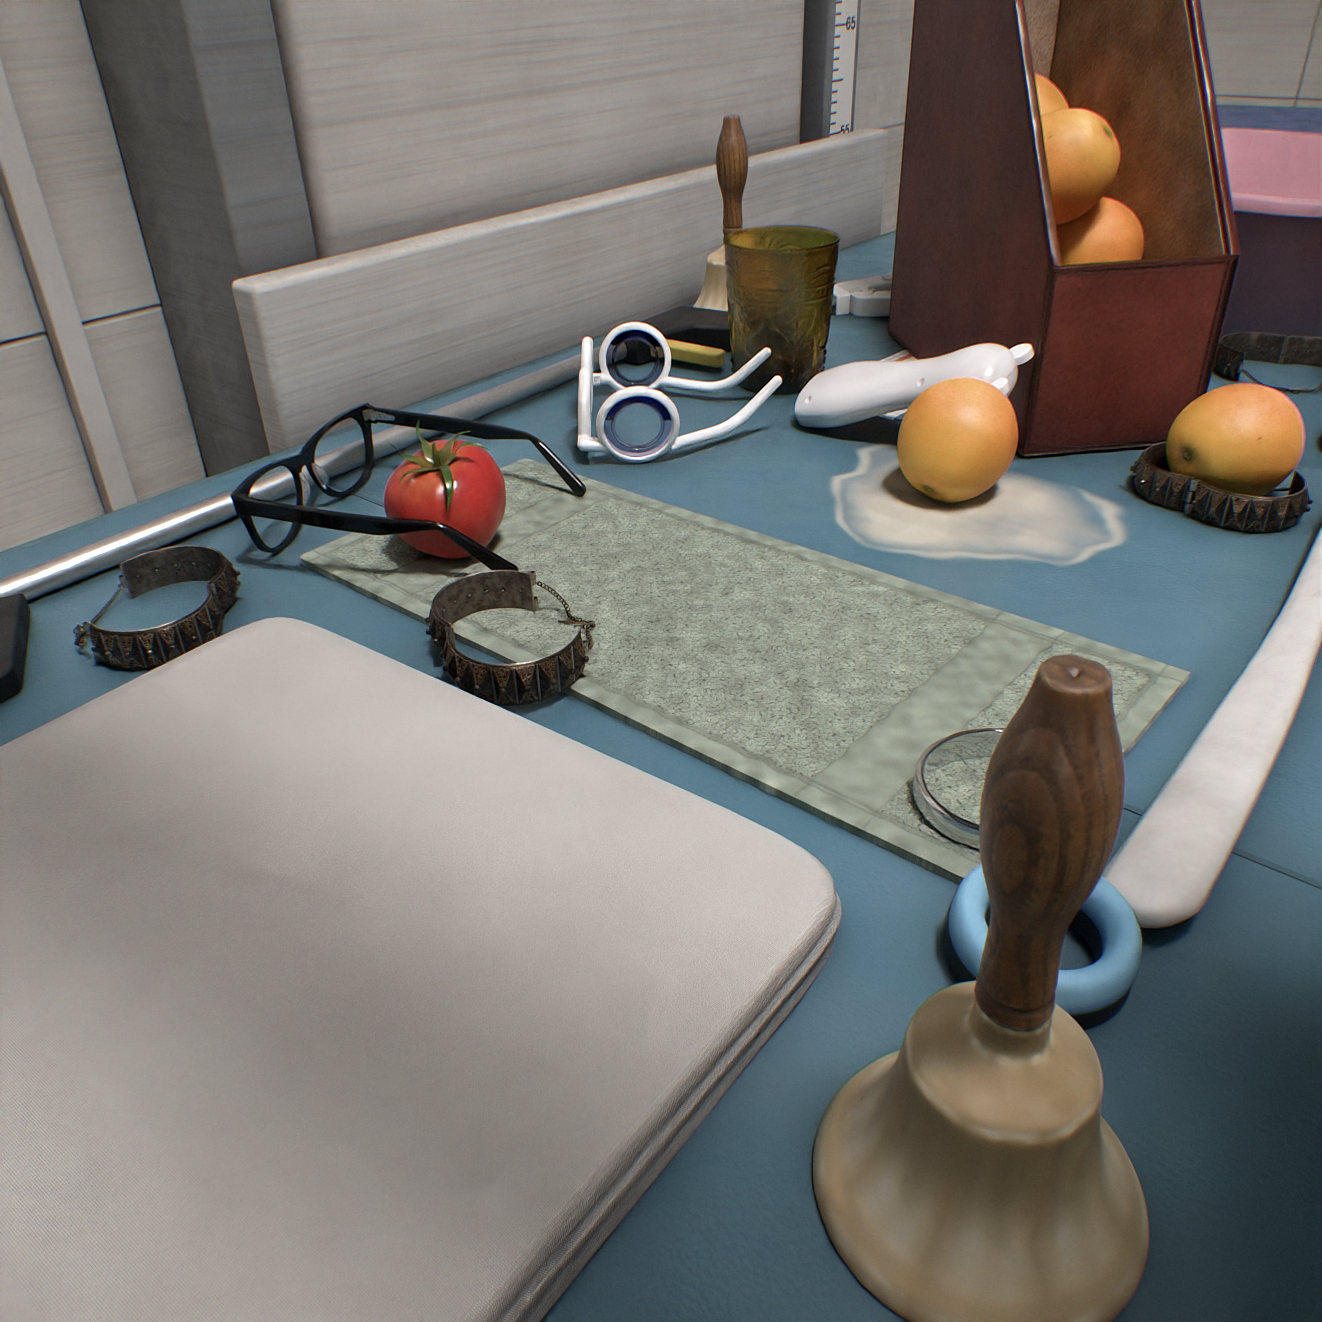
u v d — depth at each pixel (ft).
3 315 2.453
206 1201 0.871
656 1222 0.920
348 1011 1.023
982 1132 0.794
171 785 1.310
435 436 2.447
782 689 1.547
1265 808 1.326
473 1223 0.850
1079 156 2.123
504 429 2.126
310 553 1.952
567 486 2.160
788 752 1.427
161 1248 0.841
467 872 1.176
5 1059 0.991
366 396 2.604
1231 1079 1.016
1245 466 1.921
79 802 1.292
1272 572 1.809
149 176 2.478
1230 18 5.237
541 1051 0.981
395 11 2.515
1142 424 2.222
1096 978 1.036
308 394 2.484
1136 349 2.133
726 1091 1.023
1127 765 1.403
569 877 1.165
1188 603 1.735
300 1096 0.949
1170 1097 1.003
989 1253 0.826
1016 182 2.132
